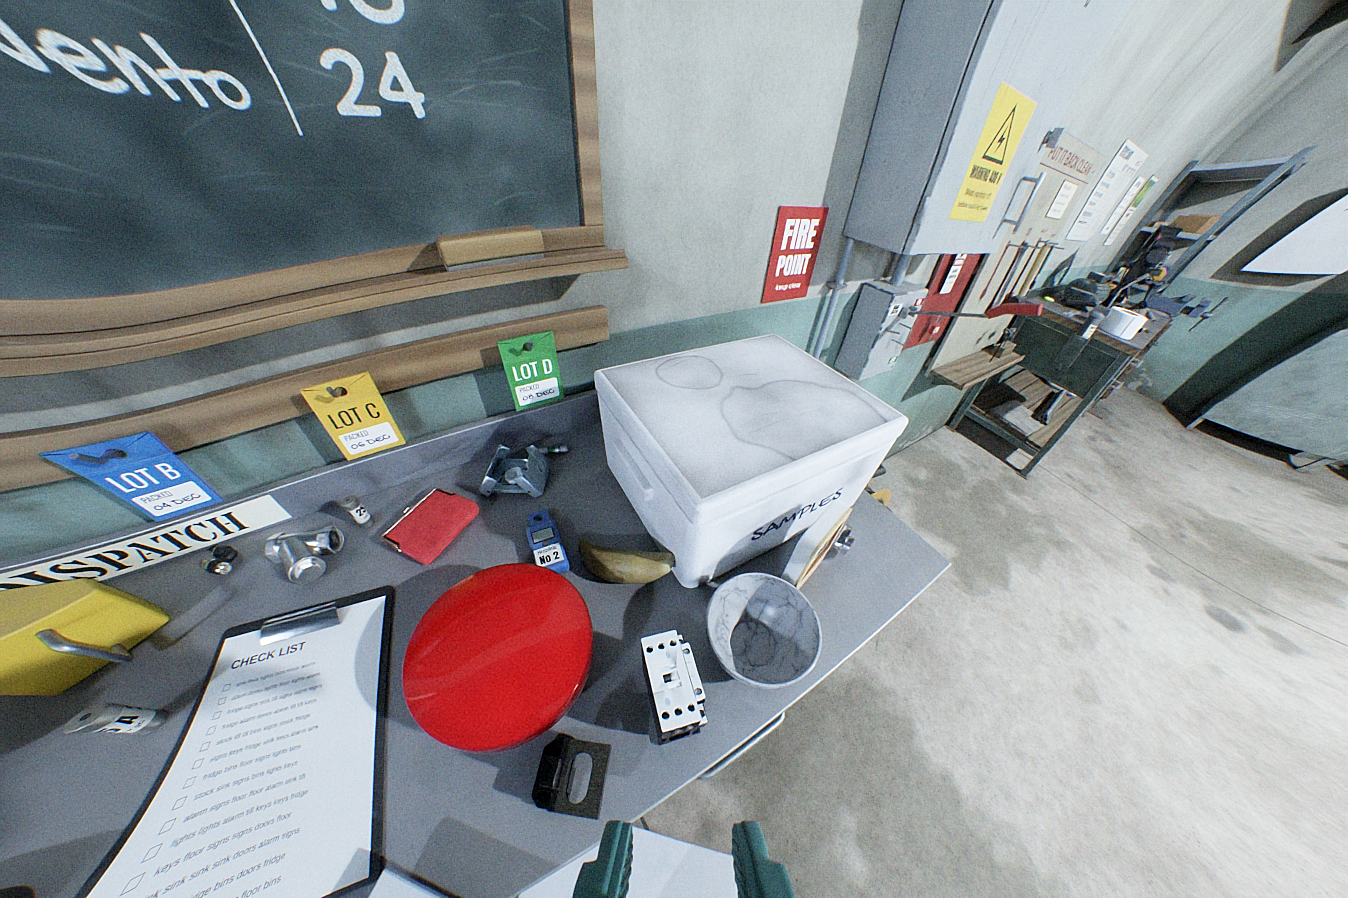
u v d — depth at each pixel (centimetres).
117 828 27.1
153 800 28.0
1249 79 158.6
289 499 51.0
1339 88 204.5
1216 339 254.0
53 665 32.7
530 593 39.1
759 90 51.7
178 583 43.5
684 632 44.9
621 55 41.0
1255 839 86.7
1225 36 117.0
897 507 179.0
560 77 38.3
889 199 68.2
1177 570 153.4
